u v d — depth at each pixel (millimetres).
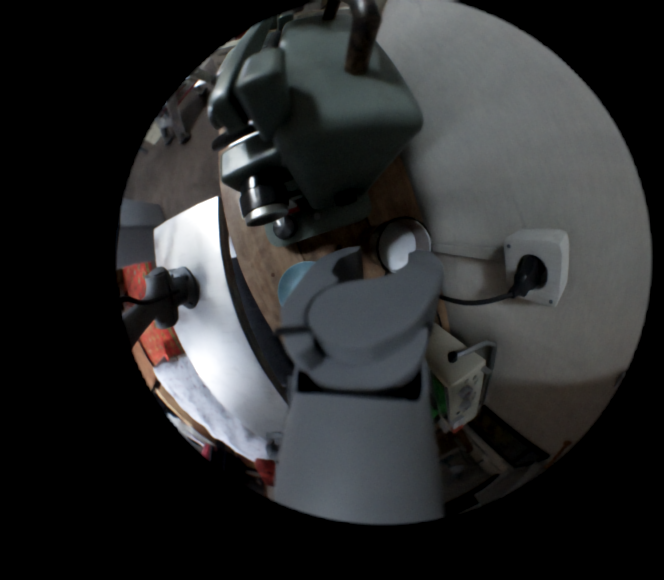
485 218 201
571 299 99
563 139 56
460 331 374
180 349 539
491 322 254
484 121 125
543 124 66
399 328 58
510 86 65
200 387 343
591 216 61
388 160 112
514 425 184
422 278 88
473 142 158
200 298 215
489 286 238
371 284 84
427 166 266
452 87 125
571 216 84
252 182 96
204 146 525
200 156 532
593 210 56
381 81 56
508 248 144
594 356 51
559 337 115
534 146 90
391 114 62
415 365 55
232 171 80
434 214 313
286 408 301
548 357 131
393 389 52
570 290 100
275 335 51
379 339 53
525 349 178
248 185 95
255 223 124
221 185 198
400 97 61
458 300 136
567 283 104
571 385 73
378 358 57
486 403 317
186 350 183
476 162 172
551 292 102
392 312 66
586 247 74
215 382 219
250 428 251
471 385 208
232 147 76
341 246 291
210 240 219
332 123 56
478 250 225
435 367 237
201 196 615
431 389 283
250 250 239
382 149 90
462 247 258
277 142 55
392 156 106
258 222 128
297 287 81
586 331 73
